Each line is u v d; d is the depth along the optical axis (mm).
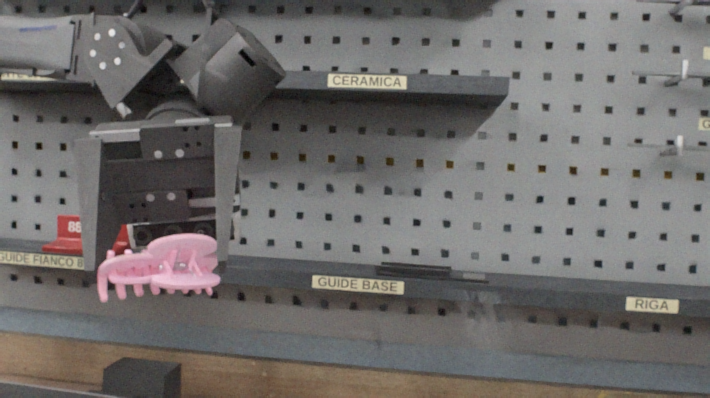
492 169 818
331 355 878
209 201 490
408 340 846
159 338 913
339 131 843
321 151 848
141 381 480
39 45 560
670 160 786
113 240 460
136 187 471
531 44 802
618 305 677
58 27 553
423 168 830
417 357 861
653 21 780
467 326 834
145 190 473
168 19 867
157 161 465
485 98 722
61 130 899
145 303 895
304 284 724
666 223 791
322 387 864
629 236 814
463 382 837
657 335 800
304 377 867
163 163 466
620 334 807
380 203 841
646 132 789
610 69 790
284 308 867
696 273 790
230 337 897
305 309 863
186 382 891
